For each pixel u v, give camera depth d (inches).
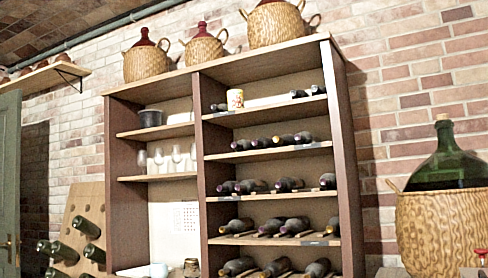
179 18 93.56
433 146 57.42
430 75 58.82
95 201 97.31
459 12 56.61
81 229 86.95
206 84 73.27
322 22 71.46
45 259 114.49
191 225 83.66
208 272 64.99
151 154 92.95
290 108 62.50
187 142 87.00
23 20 111.87
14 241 92.35
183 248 84.19
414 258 43.97
